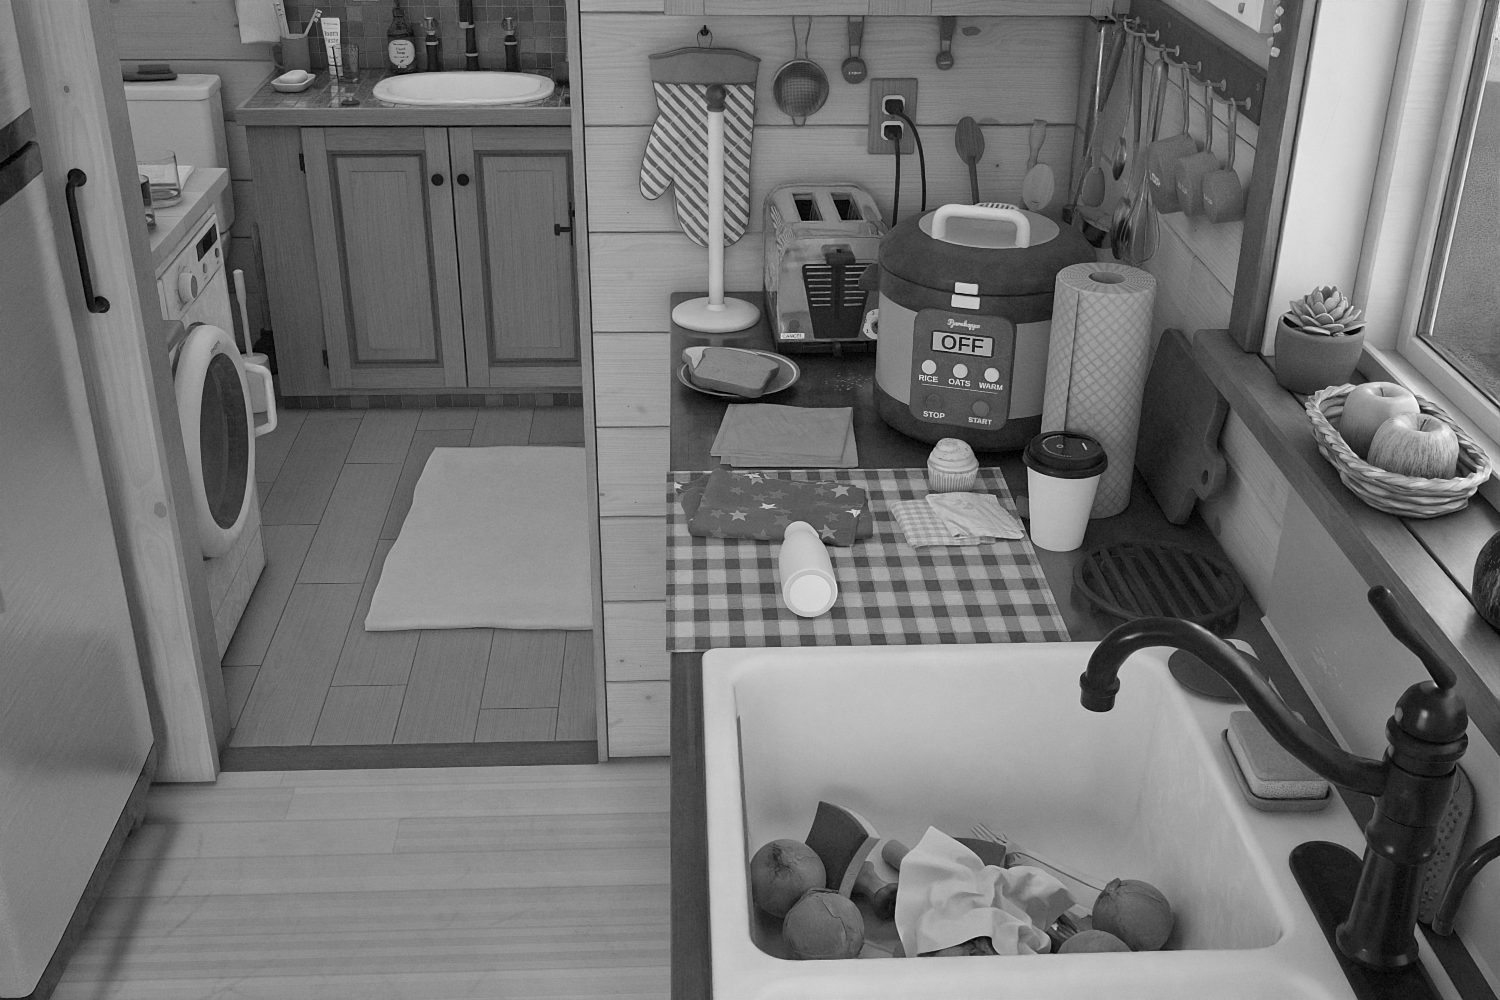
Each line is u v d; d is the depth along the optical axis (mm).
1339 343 1583
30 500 2228
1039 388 2011
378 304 4246
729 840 1360
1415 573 1299
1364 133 1607
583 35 2405
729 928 1265
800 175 2518
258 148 4063
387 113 4005
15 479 2179
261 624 3413
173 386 2753
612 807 2881
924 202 2466
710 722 1513
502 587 3536
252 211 4582
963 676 1629
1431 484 1347
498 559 3647
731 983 1212
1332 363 1592
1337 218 1646
